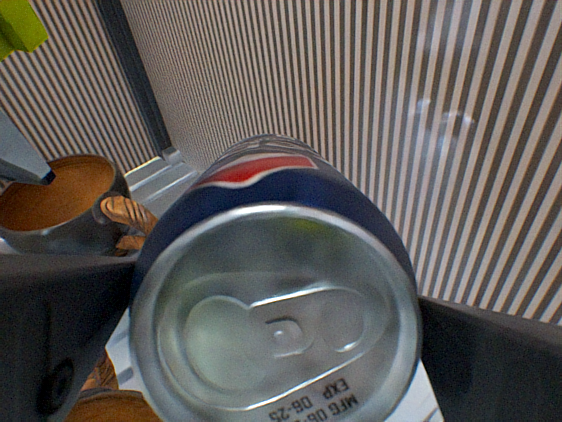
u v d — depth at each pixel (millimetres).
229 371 75
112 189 365
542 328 61
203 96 398
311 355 73
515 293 230
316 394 76
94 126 488
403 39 197
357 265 69
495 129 186
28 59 412
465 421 63
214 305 71
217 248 68
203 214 68
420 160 230
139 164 553
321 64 249
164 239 70
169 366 74
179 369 74
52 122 455
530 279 217
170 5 351
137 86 480
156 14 380
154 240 73
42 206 422
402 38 197
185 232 65
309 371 75
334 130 273
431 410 286
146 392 70
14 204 396
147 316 70
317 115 278
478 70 177
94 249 366
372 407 76
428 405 288
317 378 75
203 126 437
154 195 506
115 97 488
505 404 55
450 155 212
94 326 70
